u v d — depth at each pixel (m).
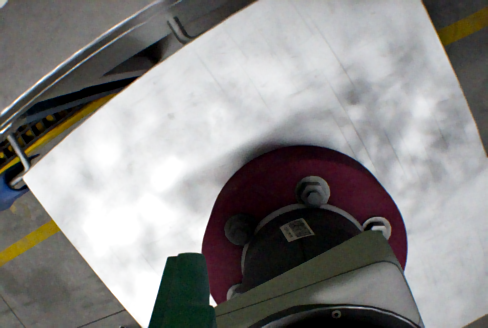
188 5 0.325
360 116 0.292
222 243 0.309
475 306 0.351
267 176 0.281
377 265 0.152
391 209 0.277
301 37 0.272
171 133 0.322
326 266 0.174
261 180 0.283
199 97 0.305
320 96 0.291
